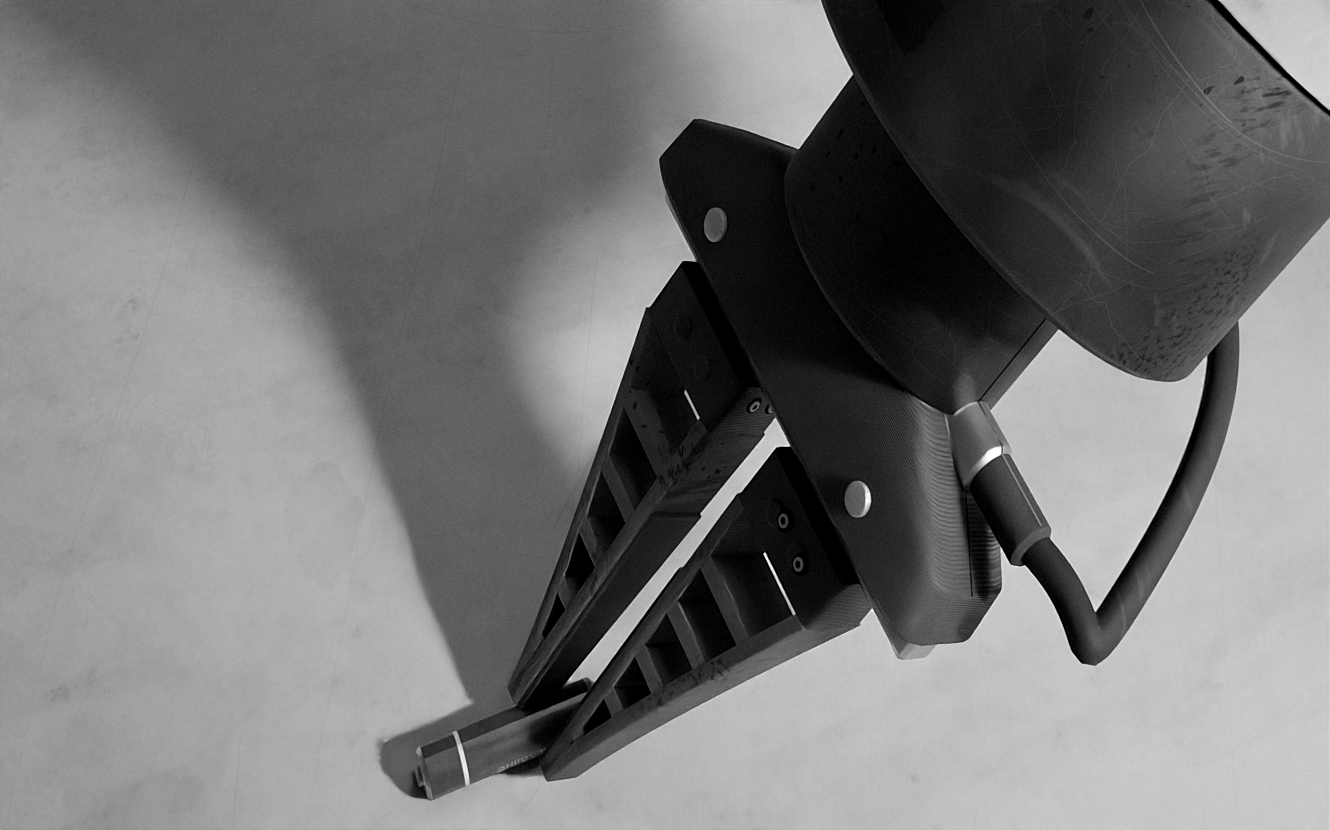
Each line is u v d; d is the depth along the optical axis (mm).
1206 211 315
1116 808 442
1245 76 302
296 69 550
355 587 466
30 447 483
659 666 409
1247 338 512
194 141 535
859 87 360
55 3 560
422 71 551
